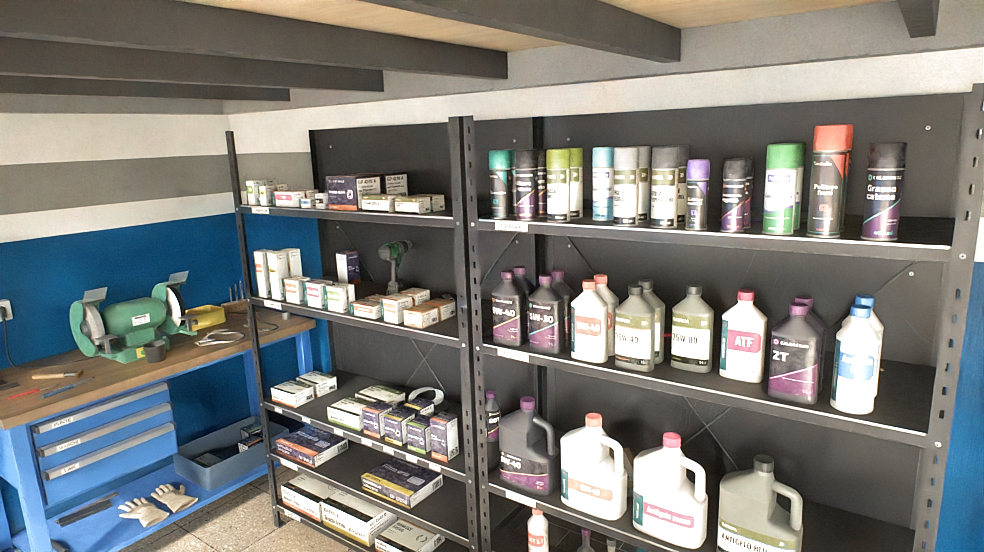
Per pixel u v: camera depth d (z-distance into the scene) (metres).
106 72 1.647
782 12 1.565
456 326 2.095
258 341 2.700
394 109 2.552
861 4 1.498
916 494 1.685
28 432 2.159
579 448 1.798
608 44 1.393
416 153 2.503
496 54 2.056
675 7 1.449
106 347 2.409
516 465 1.953
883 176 1.236
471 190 1.813
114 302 2.871
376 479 2.419
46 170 2.600
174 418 3.161
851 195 1.639
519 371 2.413
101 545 2.485
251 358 3.386
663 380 1.576
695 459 2.050
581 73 1.964
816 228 1.325
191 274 3.160
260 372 2.724
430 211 2.038
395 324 2.143
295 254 2.573
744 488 1.542
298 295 2.455
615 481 1.767
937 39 1.433
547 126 2.127
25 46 1.497
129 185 2.875
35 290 2.610
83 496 2.843
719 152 1.814
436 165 2.454
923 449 1.654
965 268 1.165
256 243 3.319
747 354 1.532
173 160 3.030
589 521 1.803
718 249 1.871
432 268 2.576
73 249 2.711
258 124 3.105
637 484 1.715
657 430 2.111
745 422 1.927
